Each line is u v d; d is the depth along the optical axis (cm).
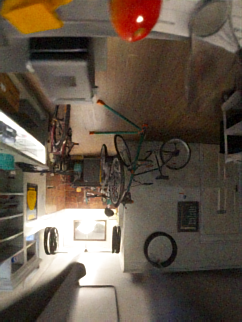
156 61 135.4
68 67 35.7
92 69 43.6
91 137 333.0
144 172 323.2
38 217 320.2
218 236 345.7
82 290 290.0
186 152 351.0
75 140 351.3
